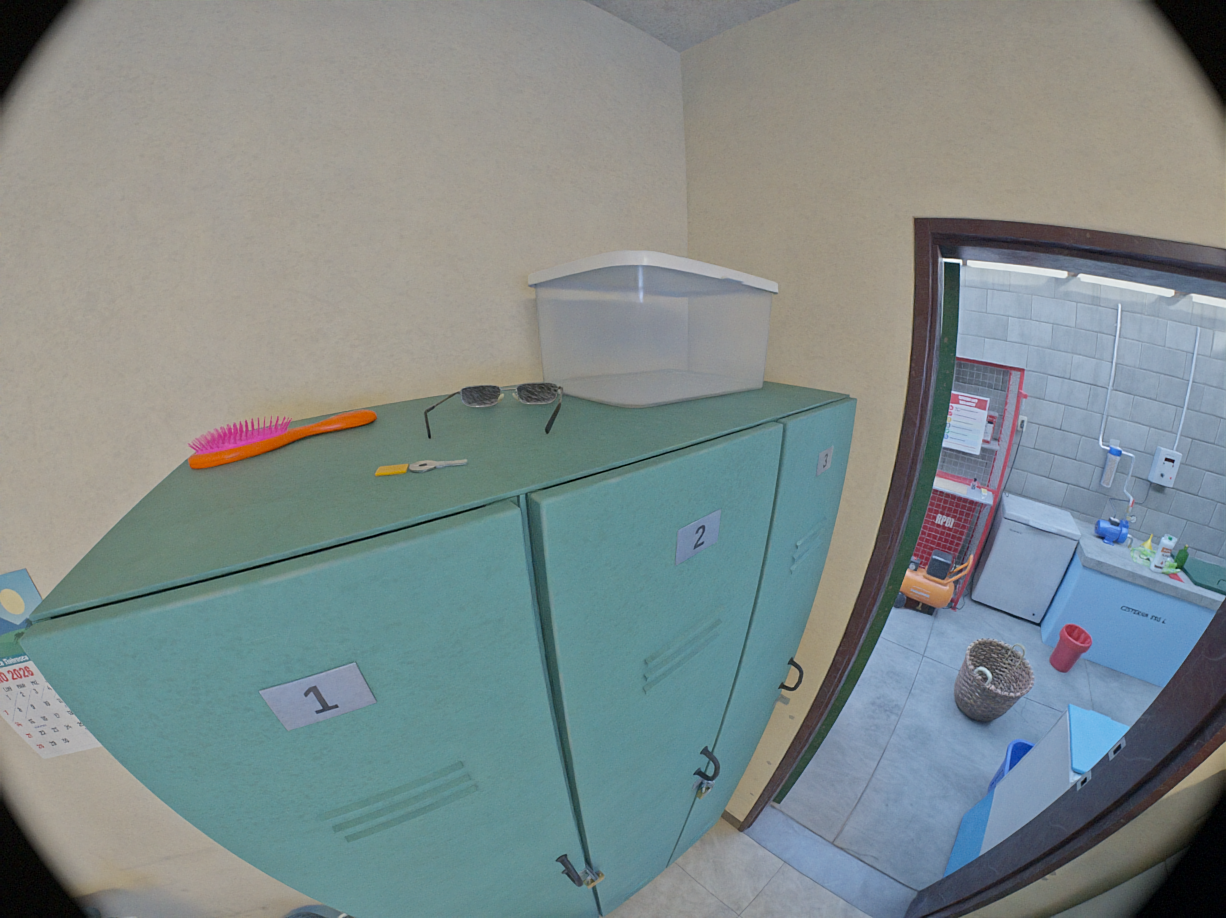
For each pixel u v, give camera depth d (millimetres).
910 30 312
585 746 310
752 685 595
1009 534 1911
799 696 832
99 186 156
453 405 495
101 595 76
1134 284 1390
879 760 1261
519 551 215
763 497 401
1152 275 193
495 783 245
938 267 484
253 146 292
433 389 581
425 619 184
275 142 311
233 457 267
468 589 198
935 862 671
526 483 236
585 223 679
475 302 590
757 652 546
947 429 2115
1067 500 1794
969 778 963
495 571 207
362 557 157
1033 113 235
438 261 532
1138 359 1158
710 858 983
